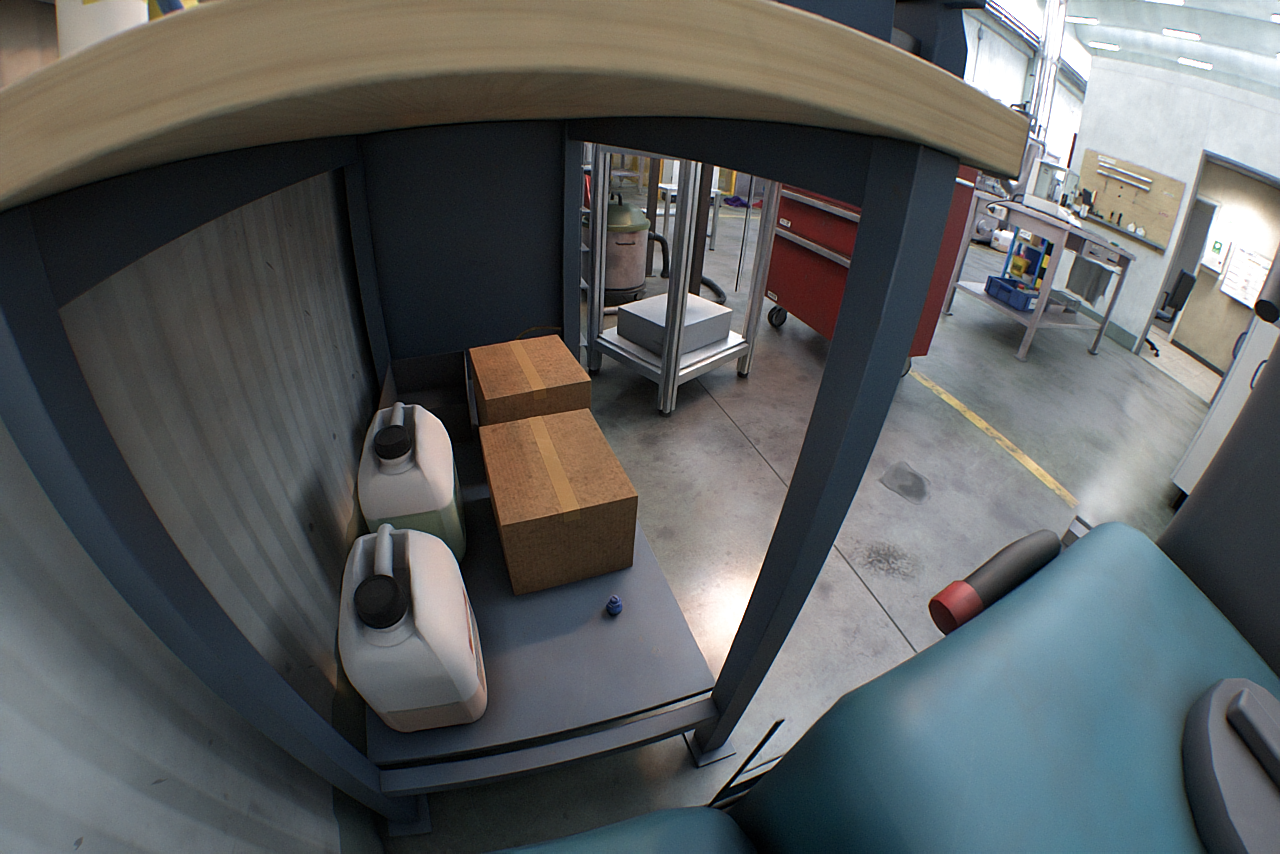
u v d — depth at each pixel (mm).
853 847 159
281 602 474
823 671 825
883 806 157
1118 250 2083
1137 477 1405
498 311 1218
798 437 1464
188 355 346
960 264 2575
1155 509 1232
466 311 1186
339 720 551
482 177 1008
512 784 626
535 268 1187
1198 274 3424
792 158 326
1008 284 2602
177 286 320
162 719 207
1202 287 3409
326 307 828
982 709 177
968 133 187
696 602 955
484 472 950
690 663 645
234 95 93
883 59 154
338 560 731
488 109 371
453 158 957
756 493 1241
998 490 1299
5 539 112
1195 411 2173
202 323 365
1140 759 132
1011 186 237
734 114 311
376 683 413
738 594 976
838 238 1615
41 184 73
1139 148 2434
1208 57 4498
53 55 102
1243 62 3646
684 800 626
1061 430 1663
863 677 810
